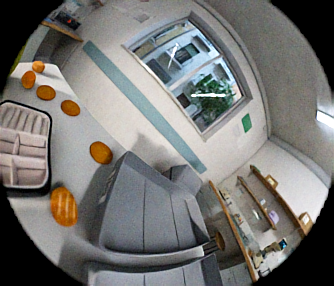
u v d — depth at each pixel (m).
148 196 0.168
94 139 0.154
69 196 0.050
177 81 1.031
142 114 1.021
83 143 0.125
